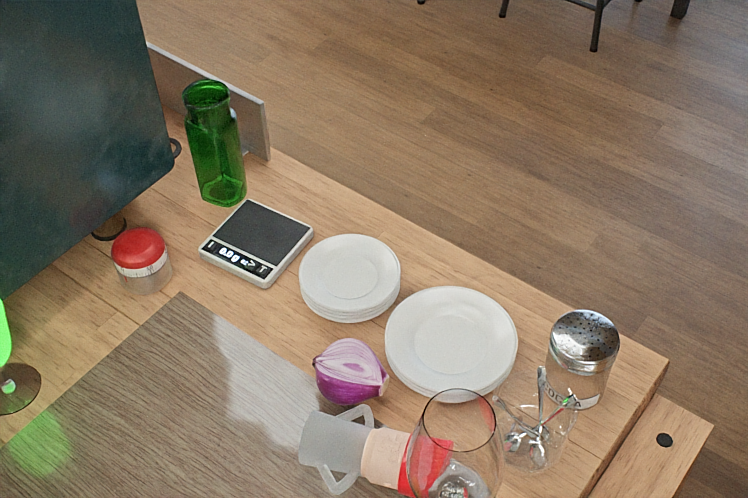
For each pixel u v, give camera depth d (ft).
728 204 8.040
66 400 3.255
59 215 3.256
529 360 3.354
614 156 8.455
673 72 9.249
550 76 9.230
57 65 2.942
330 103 8.990
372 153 8.513
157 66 4.134
